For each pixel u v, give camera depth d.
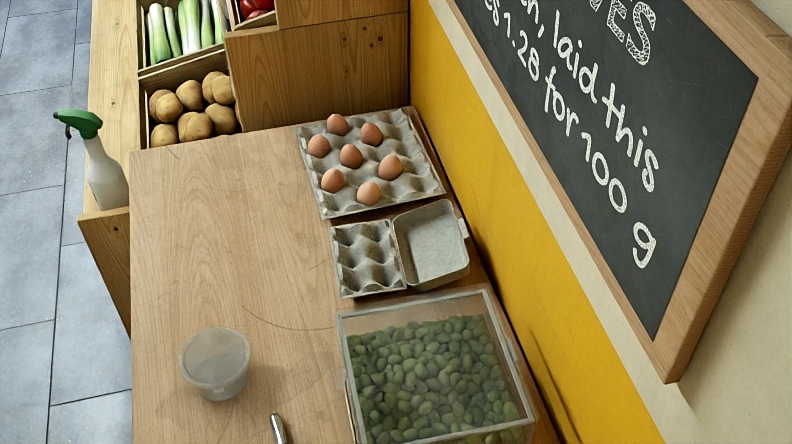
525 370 1.139
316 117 1.621
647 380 0.777
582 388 0.961
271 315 1.213
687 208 0.597
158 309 1.223
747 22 0.489
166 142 1.808
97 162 1.661
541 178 0.965
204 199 1.395
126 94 2.063
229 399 1.109
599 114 0.717
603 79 0.696
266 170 1.448
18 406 2.067
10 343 2.209
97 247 1.728
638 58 0.628
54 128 2.882
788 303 0.537
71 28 3.358
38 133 2.863
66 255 2.441
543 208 0.978
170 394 1.116
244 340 1.180
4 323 2.259
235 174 1.441
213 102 1.902
